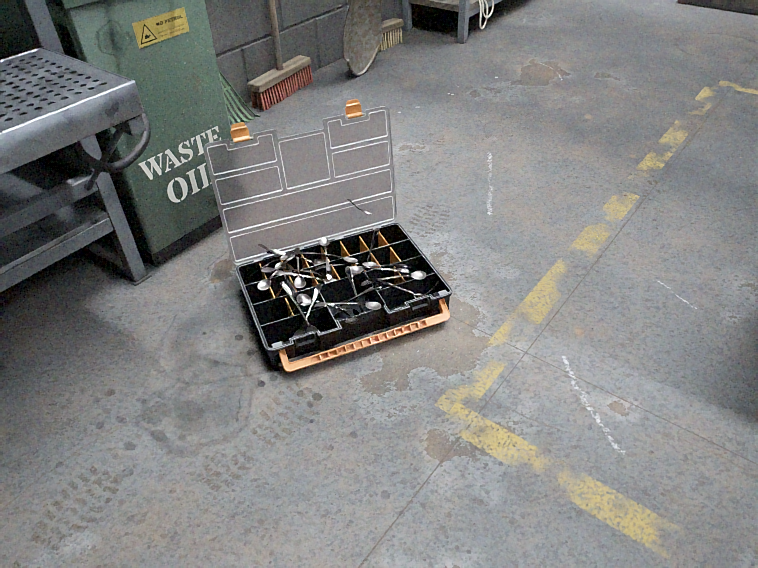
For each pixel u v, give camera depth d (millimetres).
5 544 962
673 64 2414
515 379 1191
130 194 1331
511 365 1220
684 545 928
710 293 1366
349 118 1324
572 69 2404
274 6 2075
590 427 1099
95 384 1214
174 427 1127
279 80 2201
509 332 1291
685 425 1096
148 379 1220
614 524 957
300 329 1246
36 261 1226
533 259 1481
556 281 1415
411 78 2382
